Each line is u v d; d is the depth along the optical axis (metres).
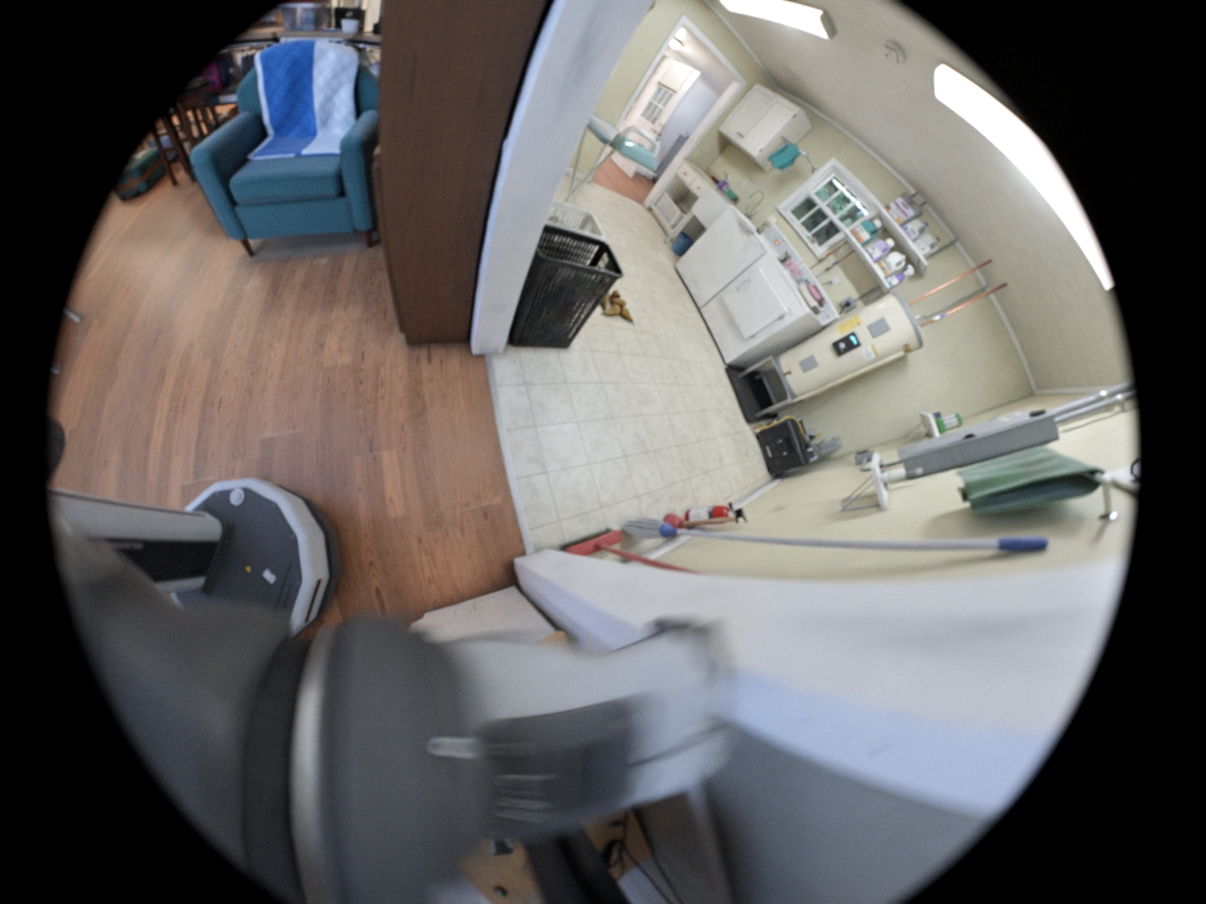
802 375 1.831
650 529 1.109
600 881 0.090
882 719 0.062
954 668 0.054
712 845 0.157
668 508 1.424
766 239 1.994
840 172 1.258
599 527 1.190
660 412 1.618
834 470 1.555
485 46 0.190
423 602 0.767
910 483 0.697
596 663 0.058
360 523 0.738
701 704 0.055
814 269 1.830
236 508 0.391
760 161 1.681
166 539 0.188
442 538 0.868
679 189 2.623
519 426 1.146
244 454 0.556
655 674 0.057
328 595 0.555
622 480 1.328
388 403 0.892
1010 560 0.163
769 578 0.607
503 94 0.294
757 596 0.237
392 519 0.799
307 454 0.691
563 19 0.152
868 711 0.070
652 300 2.024
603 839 0.300
